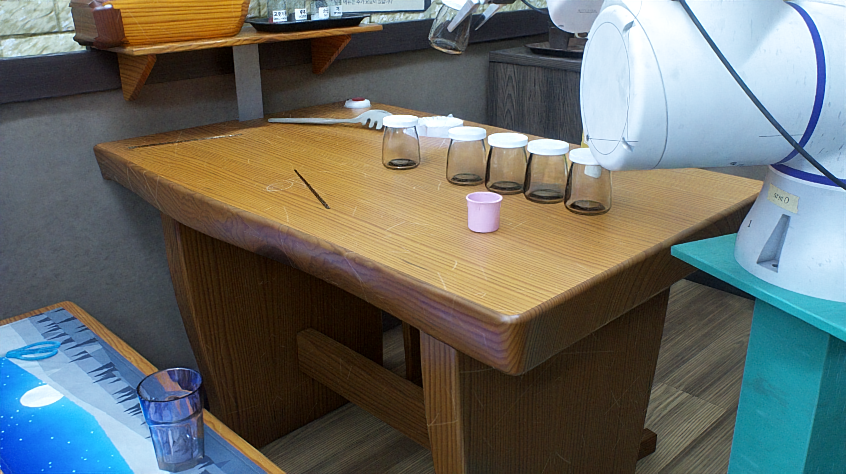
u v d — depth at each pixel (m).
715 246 0.886
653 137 0.677
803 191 0.760
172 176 1.305
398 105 2.133
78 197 1.563
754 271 0.807
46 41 1.448
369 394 1.607
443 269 0.922
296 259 1.081
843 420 0.851
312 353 1.732
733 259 0.849
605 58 0.725
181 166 1.364
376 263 0.943
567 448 1.235
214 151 1.464
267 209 1.137
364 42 1.966
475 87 2.342
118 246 1.650
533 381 1.108
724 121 0.676
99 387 1.249
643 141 0.679
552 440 1.193
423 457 1.740
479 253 0.970
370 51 1.987
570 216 1.101
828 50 0.676
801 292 0.764
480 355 0.850
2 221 1.471
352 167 1.352
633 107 0.666
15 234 1.494
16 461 1.070
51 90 1.456
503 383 1.053
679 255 0.880
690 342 2.238
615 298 0.936
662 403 1.940
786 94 0.673
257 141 1.538
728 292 2.555
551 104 2.192
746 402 0.911
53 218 1.538
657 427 1.844
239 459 1.071
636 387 1.365
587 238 1.018
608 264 0.934
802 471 0.850
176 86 1.654
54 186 1.524
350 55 1.944
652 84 0.656
